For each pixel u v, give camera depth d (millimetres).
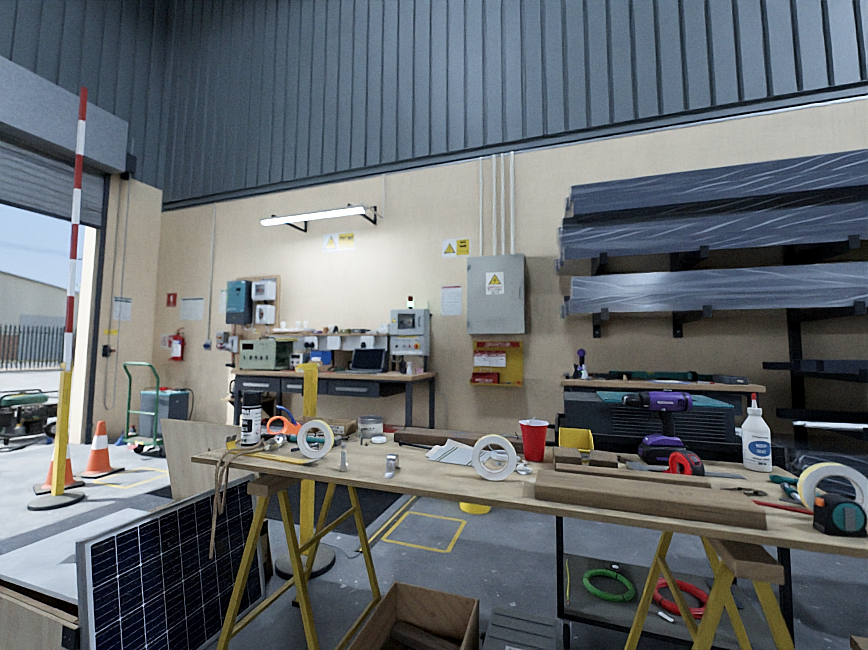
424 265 3787
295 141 4479
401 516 2483
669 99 3154
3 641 1169
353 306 4027
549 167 3443
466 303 3611
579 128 3383
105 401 4445
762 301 2292
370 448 1344
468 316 3450
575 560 1746
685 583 1522
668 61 3177
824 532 725
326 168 4284
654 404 1183
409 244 3859
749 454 1118
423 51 3976
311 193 4324
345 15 4358
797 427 2678
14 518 2382
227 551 1524
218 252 4743
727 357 2884
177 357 4712
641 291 2523
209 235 4818
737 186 2380
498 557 1999
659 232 2516
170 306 4959
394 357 3753
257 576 1631
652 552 2052
